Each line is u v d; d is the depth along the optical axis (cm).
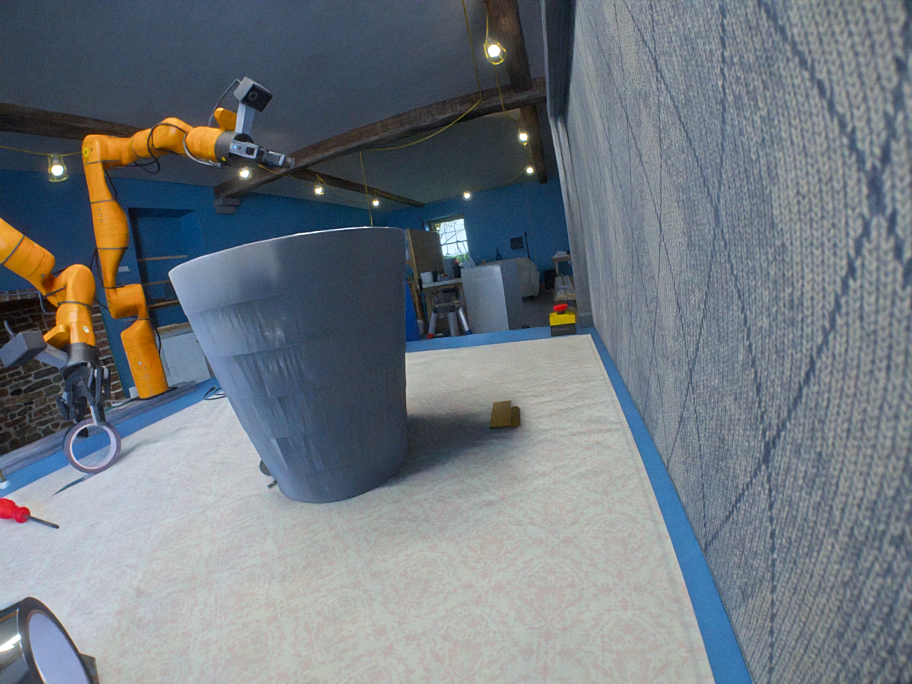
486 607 22.7
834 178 8.5
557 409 53.2
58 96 169.2
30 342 42.8
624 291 49.7
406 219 986.0
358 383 36.2
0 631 10.5
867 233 7.6
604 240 61.8
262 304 30.1
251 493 42.1
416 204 910.0
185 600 24.8
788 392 12.7
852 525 8.4
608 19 29.0
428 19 213.9
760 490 15.1
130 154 74.5
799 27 7.9
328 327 32.8
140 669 17.8
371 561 28.9
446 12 208.7
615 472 35.4
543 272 920.9
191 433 66.5
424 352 105.3
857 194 7.7
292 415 34.2
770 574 13.3
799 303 11.6
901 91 5.3
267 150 62.9
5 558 27.9
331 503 38.5
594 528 28.4
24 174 233.0
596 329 96.1
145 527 35.5
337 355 34.0
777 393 13.6
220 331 31.2
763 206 13.1
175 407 88.6
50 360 48.5
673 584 20.9
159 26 152.6
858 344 8.5
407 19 210.3
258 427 35.4
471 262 627.8
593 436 43.5
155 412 86.4
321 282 31.4
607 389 56.8
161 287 416.6
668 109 21.3
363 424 37.6
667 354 31.6
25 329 279.5
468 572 26.3
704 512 23.0
